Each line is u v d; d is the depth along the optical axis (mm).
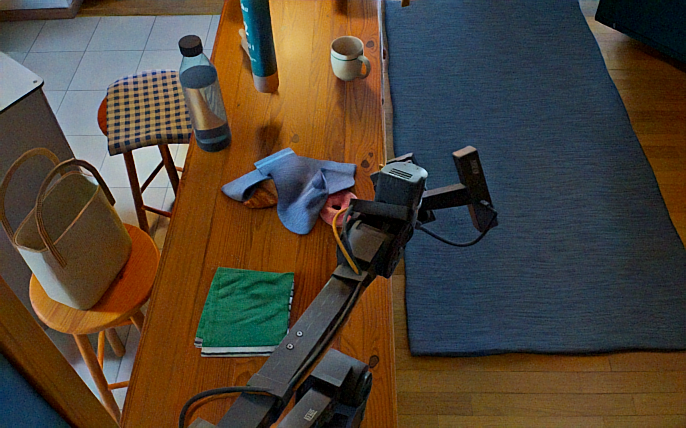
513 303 2086
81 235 1330
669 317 2027
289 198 1291
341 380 839
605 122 2624
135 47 3101
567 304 2077
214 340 1093
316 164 1366
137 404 1031
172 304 1152
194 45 1214
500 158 2517
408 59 2948
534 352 1966
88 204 1329
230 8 1777
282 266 1198
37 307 1445
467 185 880
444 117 2685
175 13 3281
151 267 1508
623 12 2747
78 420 484
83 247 1343
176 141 1804
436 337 2010
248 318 1117
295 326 670
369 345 1084
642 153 2501
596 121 2632
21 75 1574
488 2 3225
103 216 1387
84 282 1376
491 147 2559
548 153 2525
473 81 2832
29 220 1326
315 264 1198
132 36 3163
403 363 1967
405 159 953
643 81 2800
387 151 2574
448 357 1976
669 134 2579
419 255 2218
